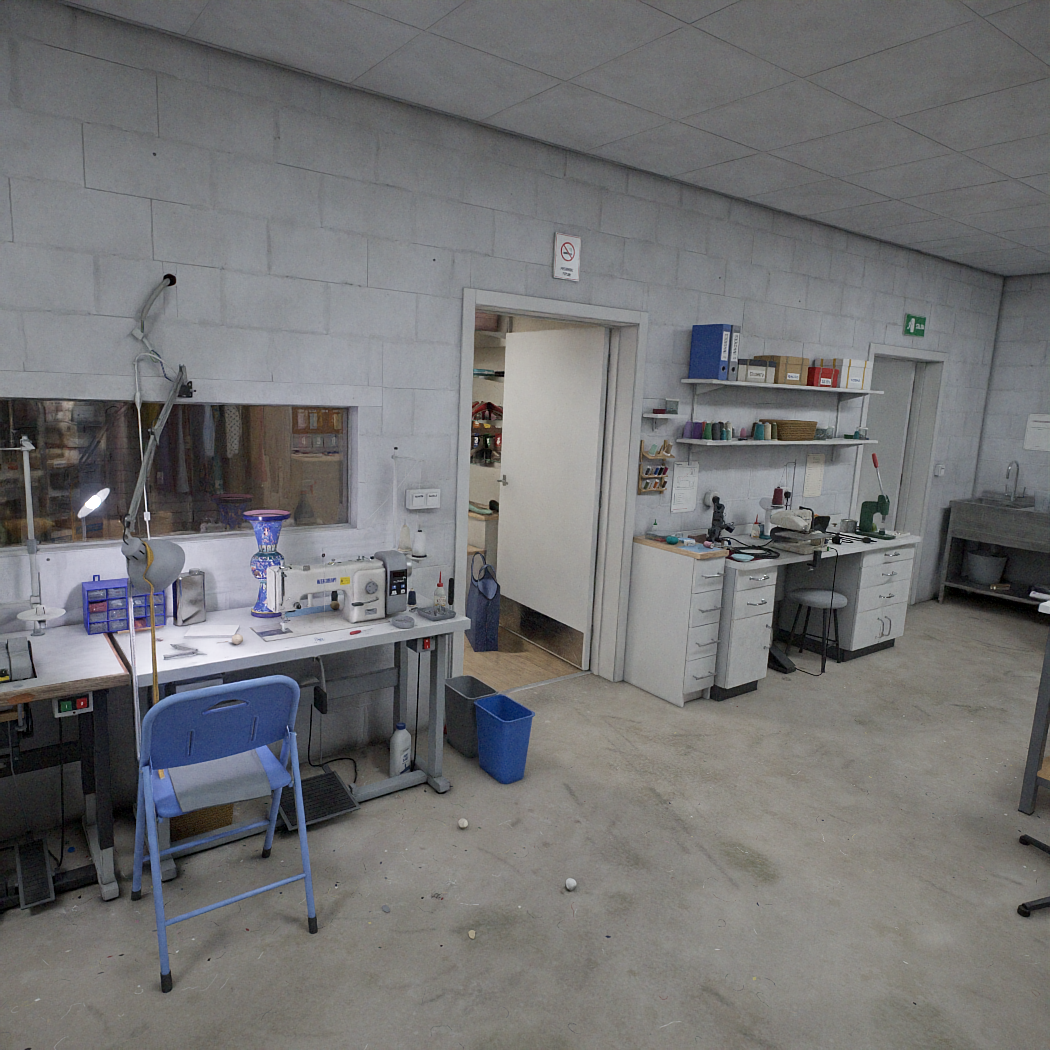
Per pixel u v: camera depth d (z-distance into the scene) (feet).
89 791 8.849
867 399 18.126
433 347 11.090
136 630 8.847
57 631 8.607
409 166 10.418
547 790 10.472
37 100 7.897
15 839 8.852
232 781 7.458
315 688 9.111
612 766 11.229
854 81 8.917
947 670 16.002
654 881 8.615
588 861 8.927
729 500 15.719
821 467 17.492
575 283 12.439
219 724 7.222
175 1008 6.596
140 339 8.760
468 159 10.931
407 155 10.376
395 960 7.259
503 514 17.142
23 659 7.267
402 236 10.527
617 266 12.912
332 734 11.143
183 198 8.846
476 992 6.919
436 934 7.628
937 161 11.671
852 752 12.032
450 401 11.406
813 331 16.488
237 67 8.957
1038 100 9.217
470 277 11.269
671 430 14.355
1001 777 11.433
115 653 8.015
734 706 13.624
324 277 9.974
